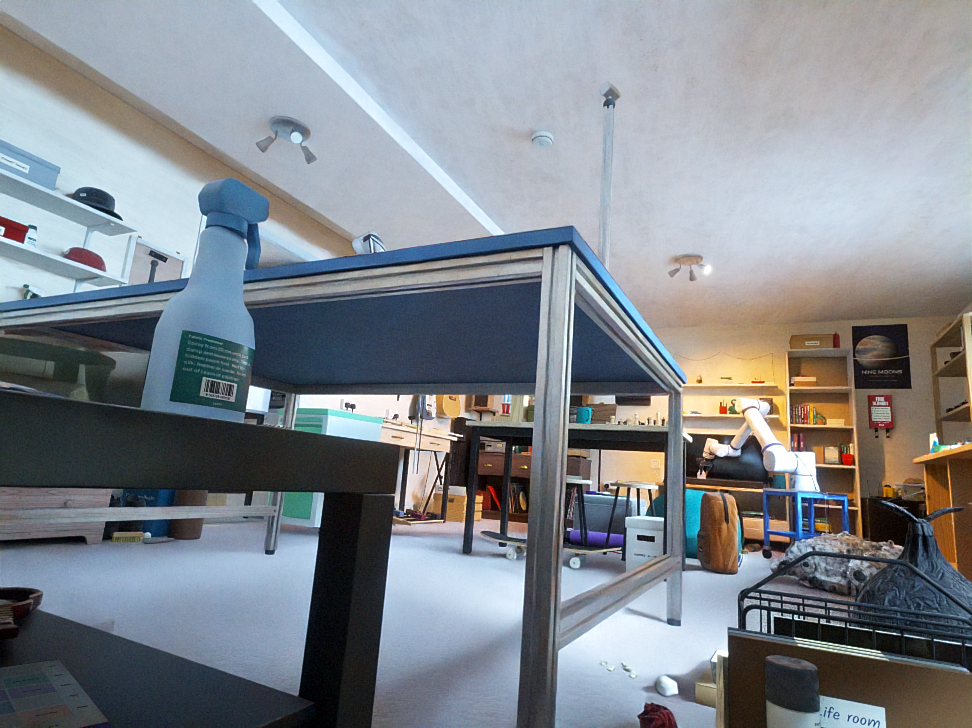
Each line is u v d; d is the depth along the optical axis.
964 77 2.328
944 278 4.310
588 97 2.593
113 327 1.832
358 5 2.181
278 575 2.215
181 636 1.384
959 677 0.769
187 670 0.574
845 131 2.705
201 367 0.518
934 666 0.798
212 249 0.550
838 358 5.367
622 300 1.218
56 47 2.859
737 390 5.711
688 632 1.799
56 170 2.710
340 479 0.516
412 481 5.786
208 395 0.522
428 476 6.061
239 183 0.571
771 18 2.104
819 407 5.351
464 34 2.281
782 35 2.177
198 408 0.514
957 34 2.124
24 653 0.593
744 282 4.671
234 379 0.547
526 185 3.397
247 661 1.246
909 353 5.165
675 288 4.922
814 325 5.536
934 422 4.987
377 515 0.559
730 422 5.679
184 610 1.620
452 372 2.176
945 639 1.039
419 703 1.083
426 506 5.622
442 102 2.703
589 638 1.636
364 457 0.545
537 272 0.953
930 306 4.913
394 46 2.374
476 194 3.549
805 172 3.059
